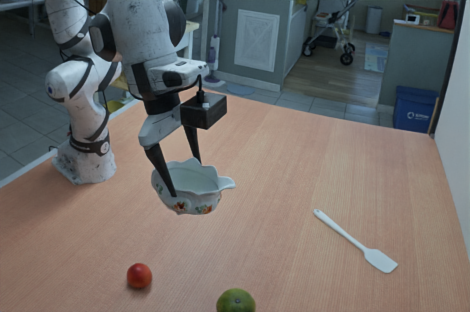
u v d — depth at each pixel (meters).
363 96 3.463
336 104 3.236
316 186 0.989
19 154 1.849
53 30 0.826
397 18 6.398
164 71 0.467
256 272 0.652
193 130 0.556
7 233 0.609
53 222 0.690
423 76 2.933
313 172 1.062
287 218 0.842
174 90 0.469
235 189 0.949
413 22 2.948
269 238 0.764
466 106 1.010
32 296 0.472
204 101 0.480
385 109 3.080
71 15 0.831
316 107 3.144
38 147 1.974
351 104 3.254
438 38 2.846
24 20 4.707
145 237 0.715
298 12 3.884
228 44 3.547
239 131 1.291
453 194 0.917
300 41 4.379
